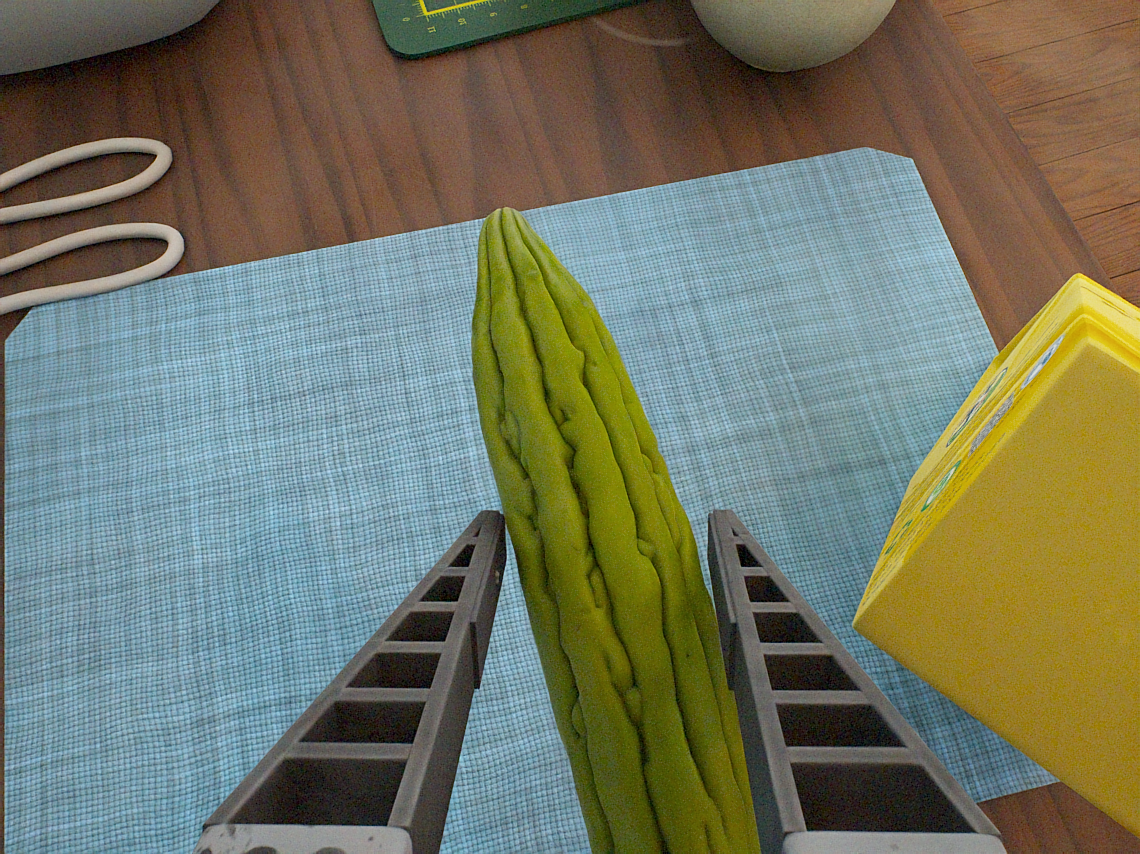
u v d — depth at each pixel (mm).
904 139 369
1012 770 279
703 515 308
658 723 182
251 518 307
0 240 348
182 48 384
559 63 382
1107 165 1495
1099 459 189
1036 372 217
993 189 360
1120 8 1621
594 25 390
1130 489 188
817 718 141
